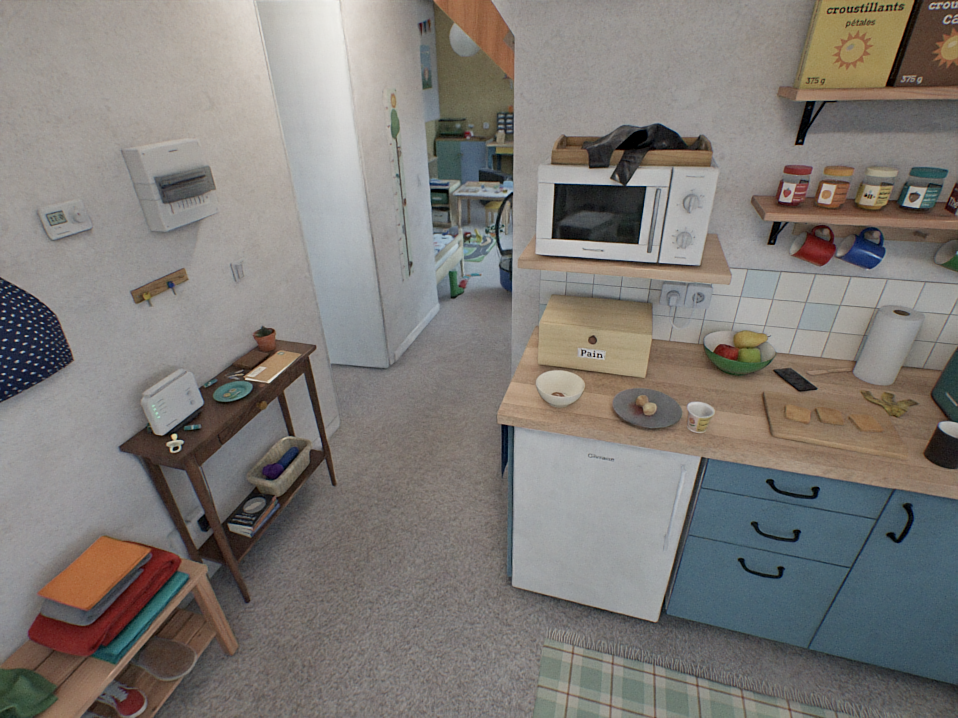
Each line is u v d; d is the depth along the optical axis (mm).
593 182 1318
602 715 1606
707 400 1551
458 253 4731
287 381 2044
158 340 1723
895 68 1249
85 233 1448
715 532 1544
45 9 1284
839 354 1727
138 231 1603
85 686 1303
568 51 1526
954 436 1290
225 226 1944
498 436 2828
